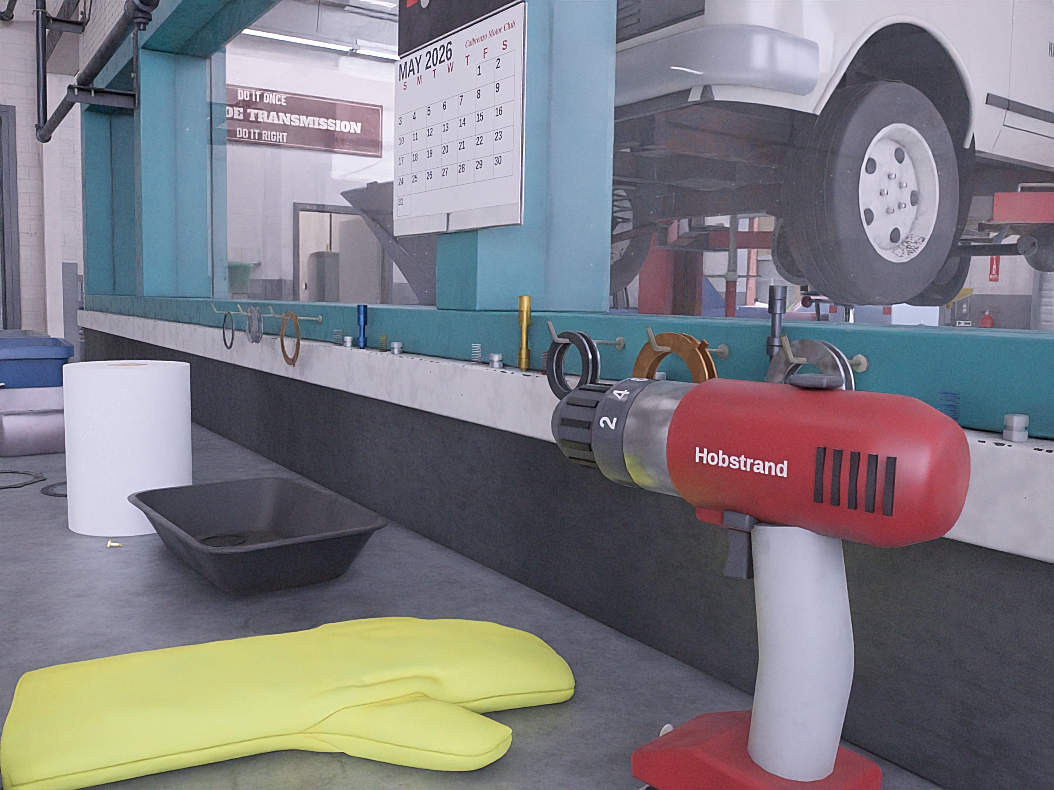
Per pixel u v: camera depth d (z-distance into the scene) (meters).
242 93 8.636
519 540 0.910
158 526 0.964
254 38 8.462
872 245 3.011
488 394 0.904
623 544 0.775
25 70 4.448
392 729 0.549
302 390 1.411
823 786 0.375
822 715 0.372
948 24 3.091
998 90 3.313
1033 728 0.486
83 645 0.726
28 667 0.680
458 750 0.536
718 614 0.684
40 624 0.769
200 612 0.811
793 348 0.549
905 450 0.329
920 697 0.544
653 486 0.422
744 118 3.232
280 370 1.424
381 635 0.661
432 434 1.056
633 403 0.423
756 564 0.387
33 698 0.556
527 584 0.902
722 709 0.638
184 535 0.848
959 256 6.090
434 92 1.007
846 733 0.590
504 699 0.621
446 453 1.030
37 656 0.701
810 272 3.087
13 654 0.703
